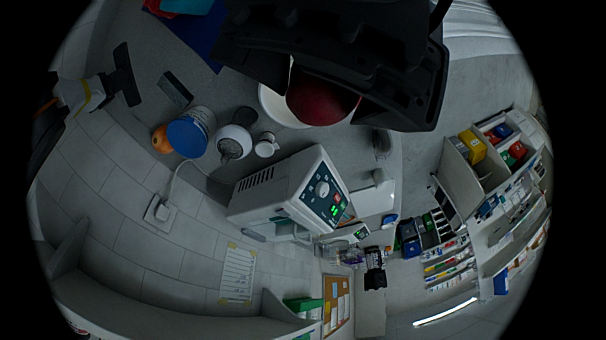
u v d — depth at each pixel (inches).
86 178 5.34
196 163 17.58
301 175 12.60
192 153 11.88
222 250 17.90
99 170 6.93
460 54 4.15
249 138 9.85
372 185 19.22
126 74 6.62
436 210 96.78
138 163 11.48
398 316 73.70
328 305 35.24
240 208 14.99
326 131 13.51
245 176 19.17
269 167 16.23
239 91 10.82
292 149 15.44
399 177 17.59
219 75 9.61
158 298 8.22
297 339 19.60
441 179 60.02
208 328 8.00
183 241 13.84
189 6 3.29
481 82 18.02
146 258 9.31
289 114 10.68
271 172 15.39
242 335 8.49
